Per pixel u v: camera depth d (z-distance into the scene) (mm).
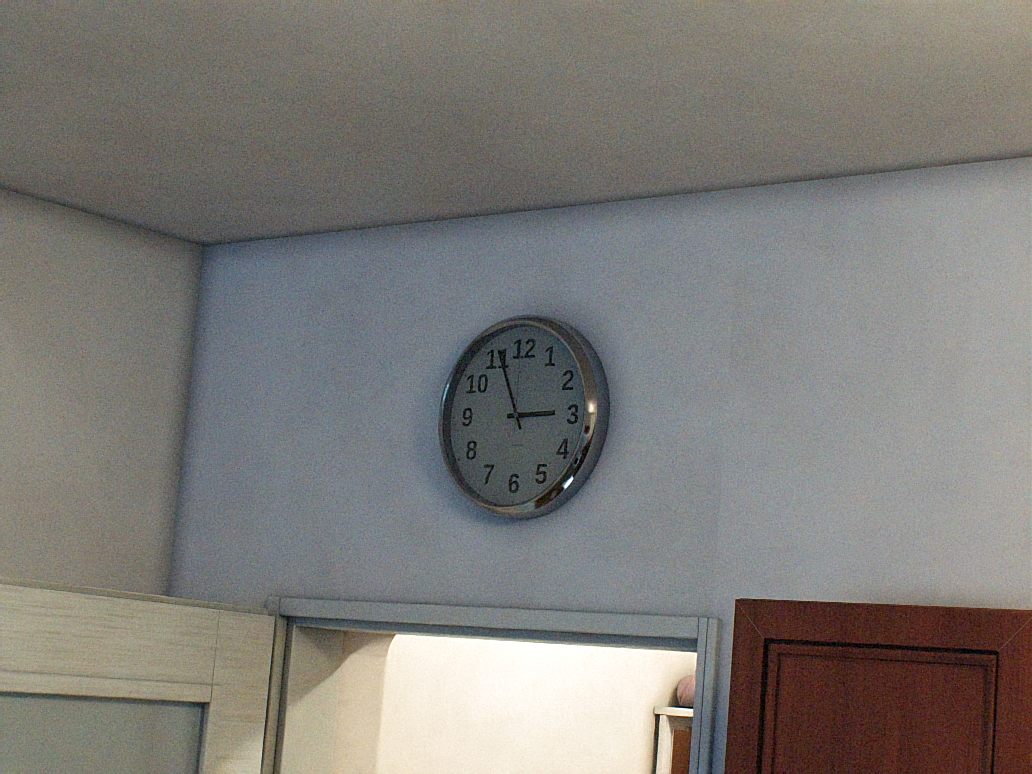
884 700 2343
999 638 2261
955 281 2726
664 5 2216
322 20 2360
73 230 3463
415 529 3257
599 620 2987
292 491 3444
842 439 2795
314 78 2593
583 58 2423
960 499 2670
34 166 3184
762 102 2542
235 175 3138
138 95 2736
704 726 2845
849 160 2775
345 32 2397
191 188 3247
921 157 2732
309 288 3498
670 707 4668
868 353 2791
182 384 3638
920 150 2699
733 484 2894
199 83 2656
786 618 2435
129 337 3549
